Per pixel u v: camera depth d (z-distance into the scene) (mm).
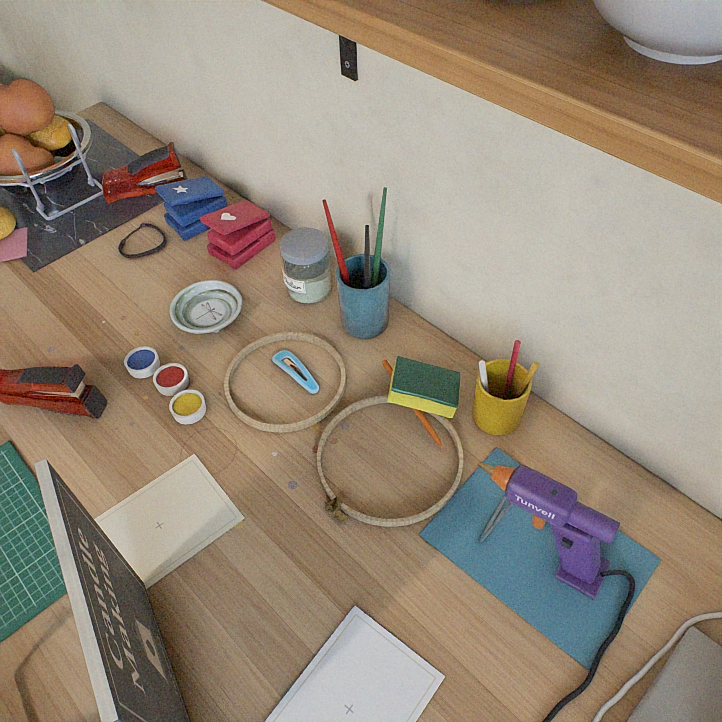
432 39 361
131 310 906
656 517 690
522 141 595
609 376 688
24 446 770
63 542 429
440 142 671
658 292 582
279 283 931
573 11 378
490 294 752
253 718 581
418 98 658
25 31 1357
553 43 354
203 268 956
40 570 669
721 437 625
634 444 721
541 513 595
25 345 871
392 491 718
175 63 977
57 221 1032
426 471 733
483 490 714
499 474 610
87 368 842
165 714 488
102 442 770
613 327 644
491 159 634
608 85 324
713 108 308
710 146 289
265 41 787
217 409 795
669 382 633
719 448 634
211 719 581
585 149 552
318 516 702
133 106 1178
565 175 582
